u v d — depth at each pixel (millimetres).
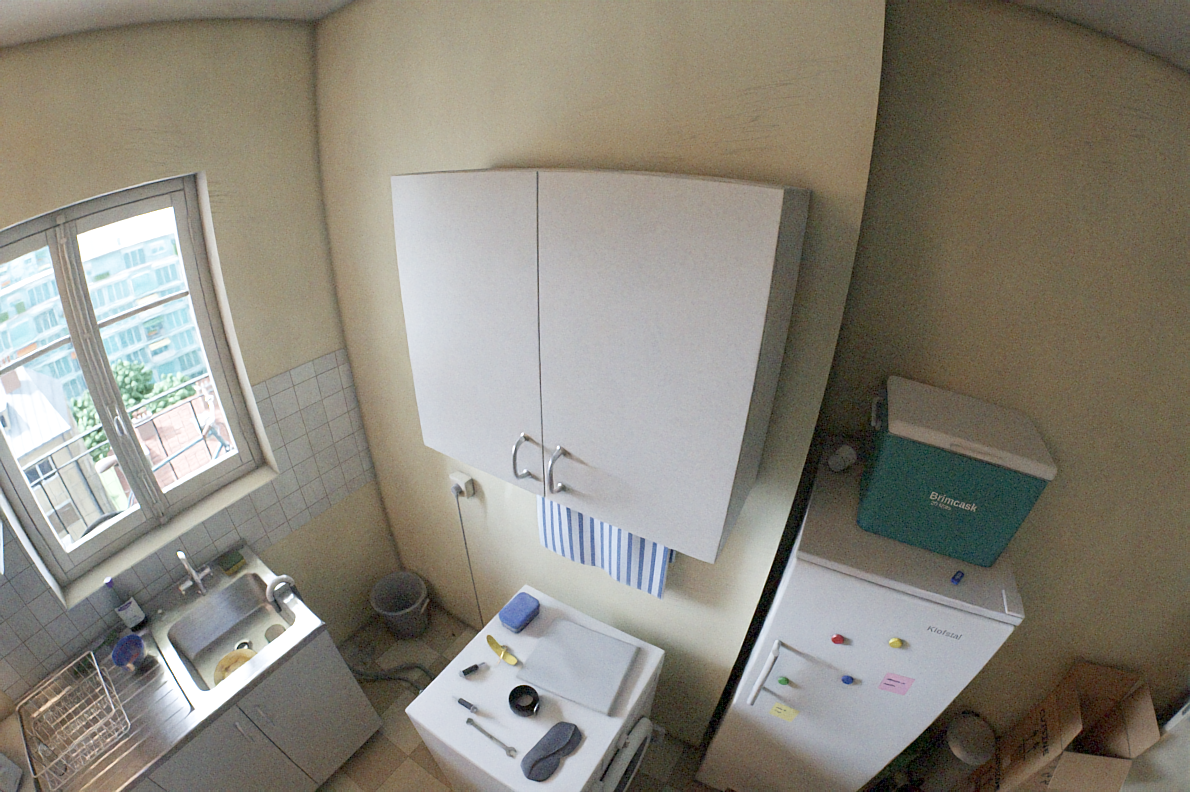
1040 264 933
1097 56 608
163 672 1028
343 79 1253
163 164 979
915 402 953
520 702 1205
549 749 1080
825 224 831
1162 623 956
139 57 758
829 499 1124
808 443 1036
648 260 708
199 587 1208
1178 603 903
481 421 1059
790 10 677
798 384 993
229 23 954
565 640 1388
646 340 768
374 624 2286
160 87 865
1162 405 830
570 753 1080
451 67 1061
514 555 1814
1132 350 850
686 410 786
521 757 1060
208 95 1015
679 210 651
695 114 856
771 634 1102
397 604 2356
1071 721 1003
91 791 594
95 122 729
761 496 1155
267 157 1285
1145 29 427
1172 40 388
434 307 985
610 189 687
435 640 2247
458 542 2000
